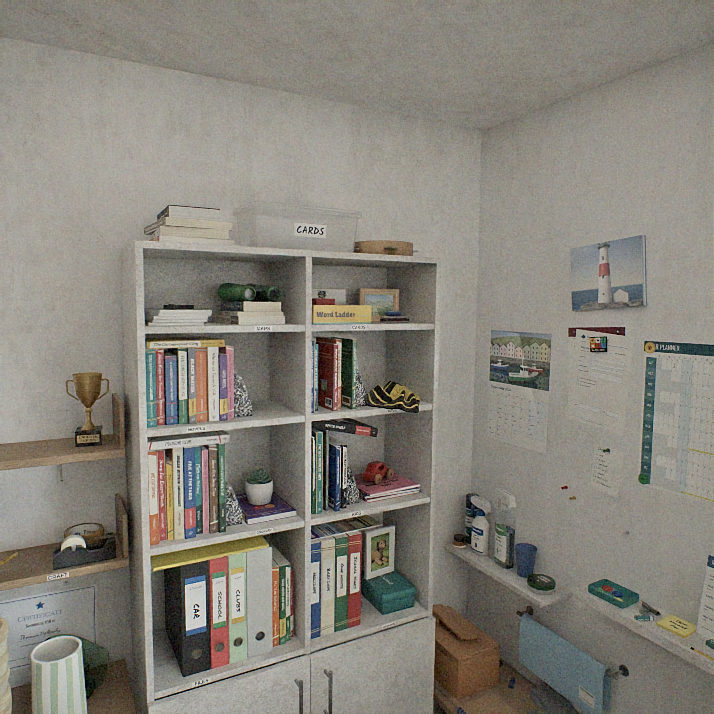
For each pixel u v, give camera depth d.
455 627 2.037
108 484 1.649
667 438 1.566
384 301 1.903
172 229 1.394
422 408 1.778
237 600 1.561
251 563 1.572
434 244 2.127
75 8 1.293
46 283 1.529
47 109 1.495
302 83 1.734
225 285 1.621
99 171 1.567
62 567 1.437
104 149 1.569
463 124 2.114
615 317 1.699
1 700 1.236
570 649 1.809
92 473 1.626
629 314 1.657
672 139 1.523
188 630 1.502
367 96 1.839
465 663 1.932
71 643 1.381
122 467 1.664
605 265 1.702
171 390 1.438
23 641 1.575
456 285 2.193
